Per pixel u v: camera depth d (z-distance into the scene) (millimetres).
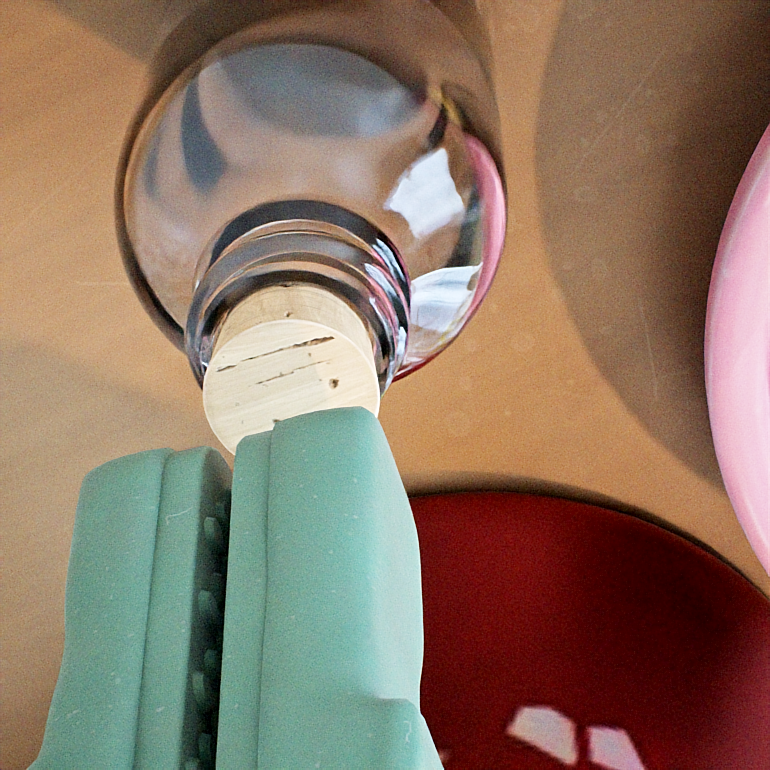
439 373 300
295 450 169
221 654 163
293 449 169
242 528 164
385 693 149
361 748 142
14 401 304
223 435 188
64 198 288
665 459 306
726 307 260
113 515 169
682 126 281
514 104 280
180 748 148
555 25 275
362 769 141
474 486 309
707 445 305
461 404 302
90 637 159
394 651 157
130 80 280
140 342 299
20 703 329
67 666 158
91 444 307
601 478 308
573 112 281
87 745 149
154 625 158
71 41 278
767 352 264
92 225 290
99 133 284
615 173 285
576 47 276
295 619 154
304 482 165
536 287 293
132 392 303
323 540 160
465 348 298
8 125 283
